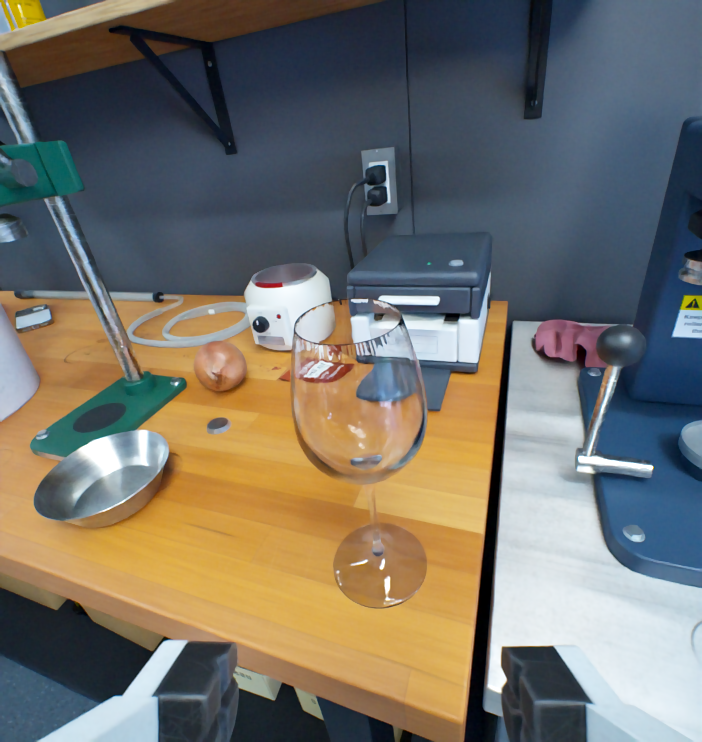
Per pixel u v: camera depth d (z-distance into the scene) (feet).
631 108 1.973
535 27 1.931
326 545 1.216
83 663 3.215
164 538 1.306
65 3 2.626
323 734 2.666
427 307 1.801
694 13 1.754
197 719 0.230
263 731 2.716
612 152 2.081
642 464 1.317
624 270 2.328
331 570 1.146
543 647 0.269
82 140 3.100
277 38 2.326
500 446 3.229
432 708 0.853
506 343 2.783
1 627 3.547
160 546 1.282
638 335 1.030
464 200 2.424
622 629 1.055
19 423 2.003
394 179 2.346
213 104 2.634
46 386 2.308
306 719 2.745
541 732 0.224
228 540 1.272
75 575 1.227
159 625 1.148
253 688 2.855
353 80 2.304
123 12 1.778
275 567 1.173
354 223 2.717
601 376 1.887
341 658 0.952
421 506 1.299
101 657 3.238
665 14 1.783
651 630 1.045
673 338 1.533
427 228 2.576
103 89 2.835
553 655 0.261
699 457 1.295
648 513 1.252
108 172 3.167
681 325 1.500
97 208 3.382
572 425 1.733
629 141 2.037
